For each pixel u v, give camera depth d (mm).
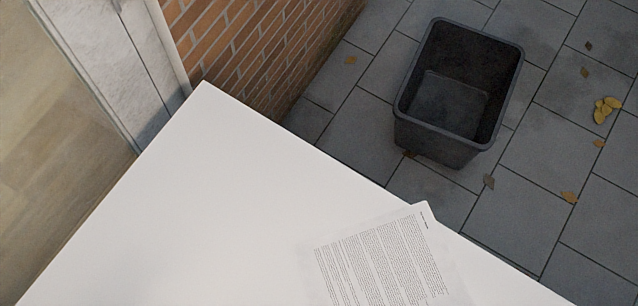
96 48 1087
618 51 2352
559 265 2019
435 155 2098
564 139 2201
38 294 1087
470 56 2139
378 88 2278
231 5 1379
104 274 1102
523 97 2268
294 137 1213
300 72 2104
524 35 2377
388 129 2211
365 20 2399
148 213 1148
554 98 2268
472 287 1098
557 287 1990
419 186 2125
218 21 1363
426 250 1124
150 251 1119
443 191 2118
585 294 1982
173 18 1187
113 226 1138
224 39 1437
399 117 1904
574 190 2124
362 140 2193
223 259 1115
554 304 1088
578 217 2085
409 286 1098
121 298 1085
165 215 1147
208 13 1302
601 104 2251
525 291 1096
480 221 2076
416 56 1986
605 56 2343
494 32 2382
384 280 1101
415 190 2119
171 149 1201
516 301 1089
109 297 1086
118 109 1257
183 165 1187
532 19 2408
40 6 921
